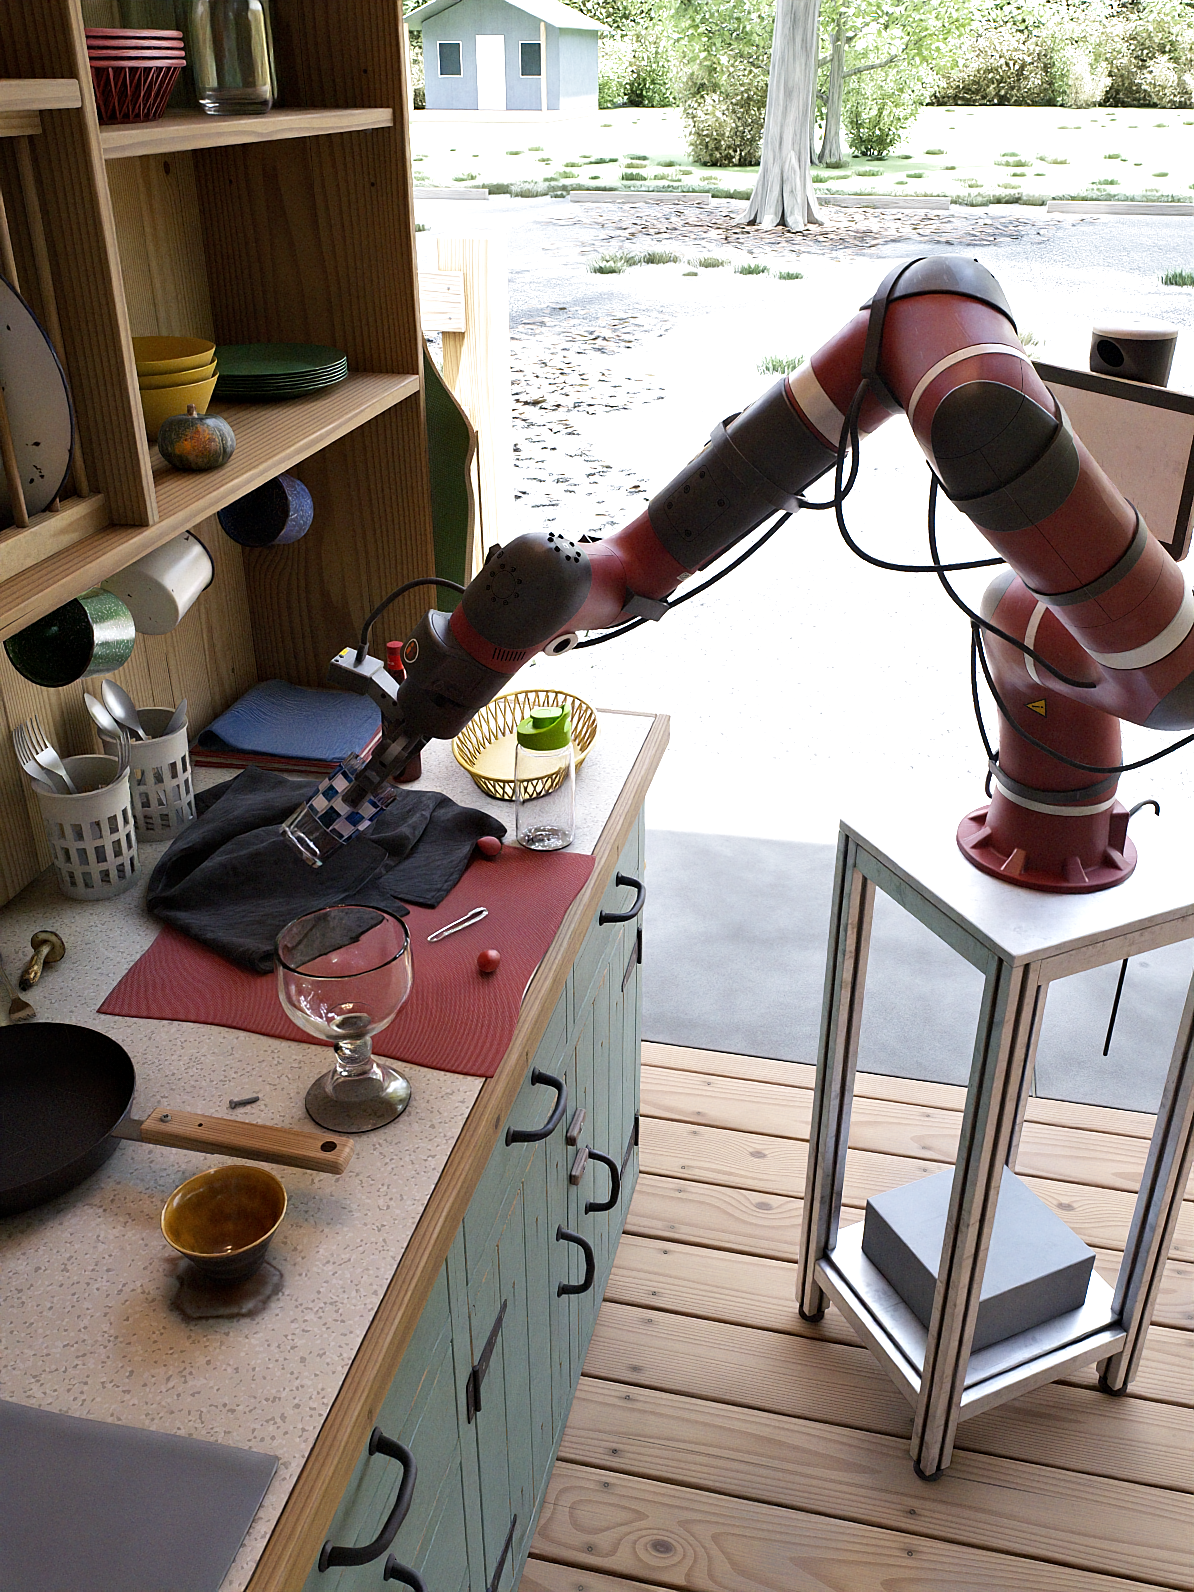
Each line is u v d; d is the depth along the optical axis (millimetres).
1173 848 1680
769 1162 2444
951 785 3711
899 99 26450
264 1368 965
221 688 1917
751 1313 2151
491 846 1566
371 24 1584
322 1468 897
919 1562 1794
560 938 1437
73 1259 1053
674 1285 2200
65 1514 859
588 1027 1746
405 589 1351
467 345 3505
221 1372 962
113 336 1112
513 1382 1541
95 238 1078
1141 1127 2524
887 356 1157
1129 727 4038
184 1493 872
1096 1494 1879
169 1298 1020
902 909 3170
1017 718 1564
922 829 1721
